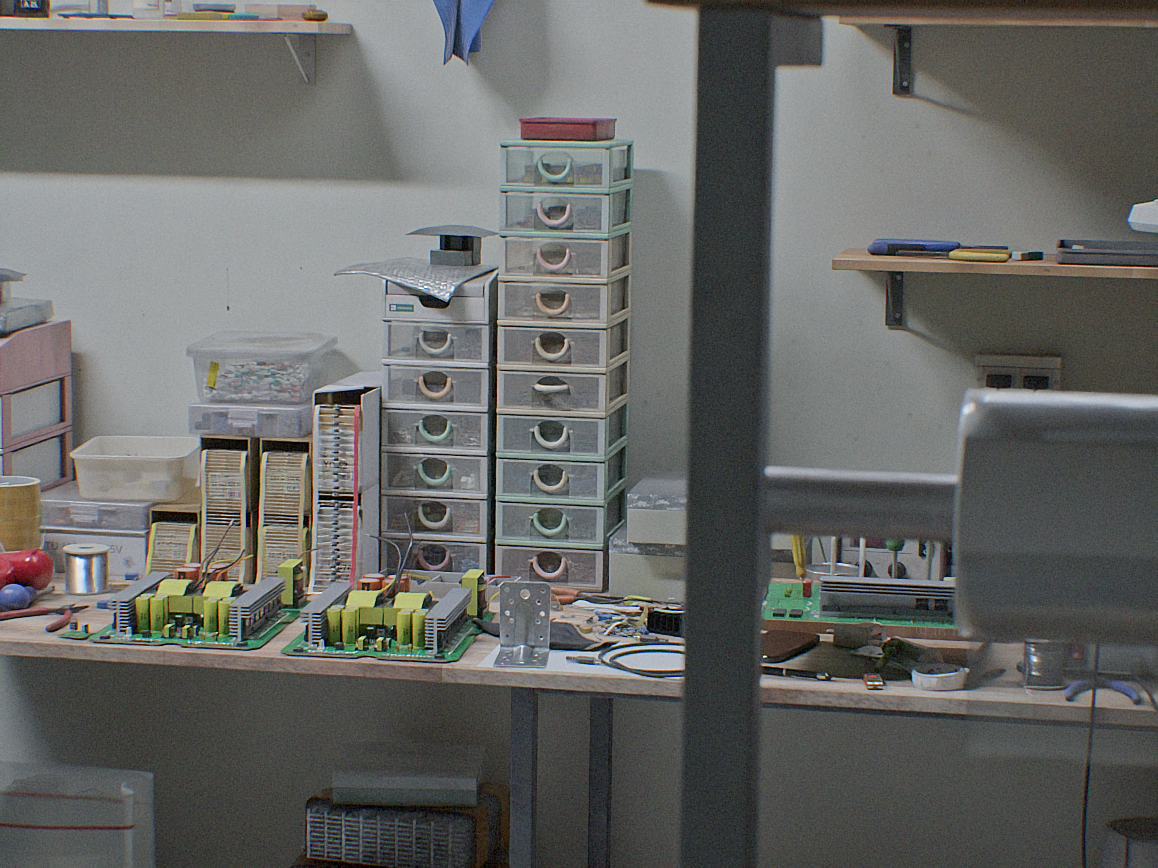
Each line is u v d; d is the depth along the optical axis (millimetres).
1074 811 3833
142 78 3957
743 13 860
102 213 3999
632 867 3978
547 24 3825
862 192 3769
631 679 3195
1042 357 3721
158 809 4118
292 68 3909
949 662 3303
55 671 4120
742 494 882
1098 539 926
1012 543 932
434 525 3743
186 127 3954
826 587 3200
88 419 4051
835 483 979
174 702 4088
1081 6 839
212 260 3975
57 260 4024
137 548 3759
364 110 3897
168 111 3956
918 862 3890
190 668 4075
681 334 3850
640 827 3967
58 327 3950
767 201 871
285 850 4086
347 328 3948
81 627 3430
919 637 3435
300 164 3927
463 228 3764
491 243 3887
